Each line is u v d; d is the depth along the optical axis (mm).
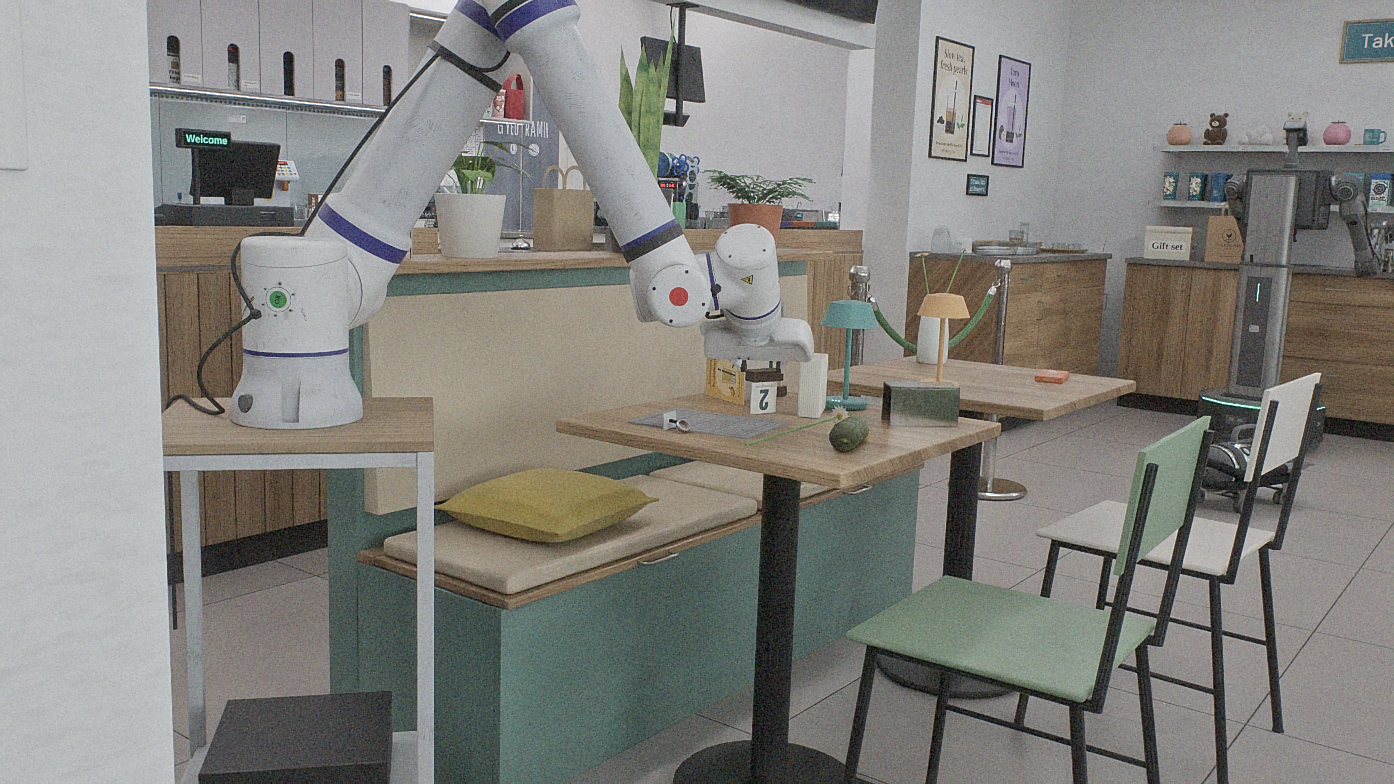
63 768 702
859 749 1937
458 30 1890
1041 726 2641
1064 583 3671
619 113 1813
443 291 2455
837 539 3064
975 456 2834
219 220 3651
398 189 1927
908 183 6037
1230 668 3023
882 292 6192
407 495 2390
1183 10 7036
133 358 705
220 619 3114
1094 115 7418
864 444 1997
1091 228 7502
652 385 2993
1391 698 2867
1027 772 2421
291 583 3416
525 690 2188
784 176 8864
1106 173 7409
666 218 1824
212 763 1823
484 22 1882
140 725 737
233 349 3406
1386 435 6286
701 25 9187
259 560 3582
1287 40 6715
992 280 5856
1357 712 2778
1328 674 3006
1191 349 6795
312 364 1792
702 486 2869
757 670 2248
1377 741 2625
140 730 737
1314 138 6682
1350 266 6638
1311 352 6415
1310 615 3453
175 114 6444
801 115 8720
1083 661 1821
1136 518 1641
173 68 6030
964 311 2589
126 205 690
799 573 2931
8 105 629
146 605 731
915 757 2470
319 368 1799
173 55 6022
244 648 2924
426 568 1757
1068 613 2038
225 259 3358
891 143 6072
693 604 2584
